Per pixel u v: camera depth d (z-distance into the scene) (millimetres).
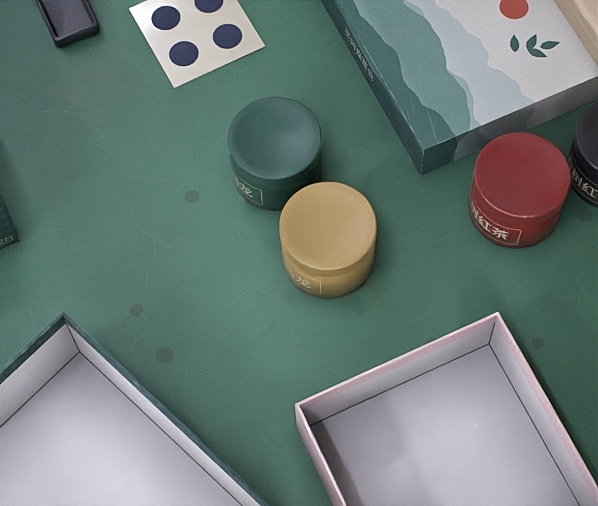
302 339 995
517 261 1018
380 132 1071
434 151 1027
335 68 1099
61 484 950
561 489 938
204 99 1089
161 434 964
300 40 1112
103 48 1114
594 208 1036
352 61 1101
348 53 1105
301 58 1104
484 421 962
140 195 1052
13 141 1077
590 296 1004
